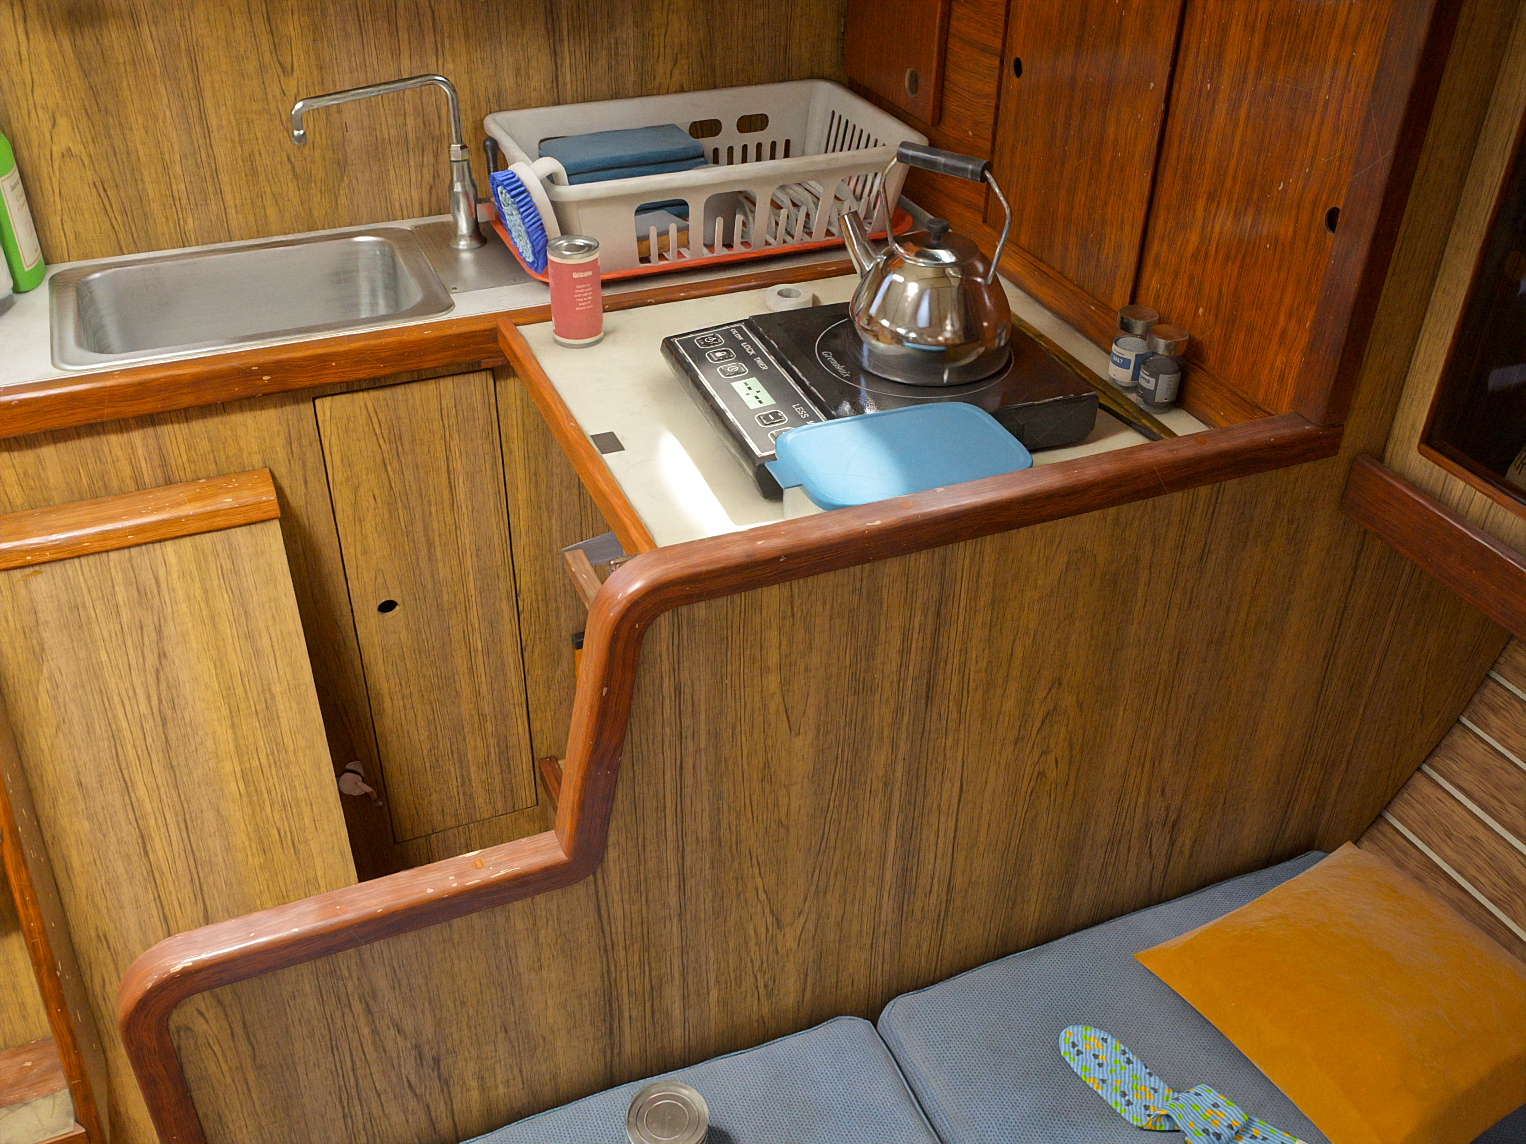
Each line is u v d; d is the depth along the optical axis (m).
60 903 1.576
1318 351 1.231
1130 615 1.294
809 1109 1.317
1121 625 1.297
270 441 1.623
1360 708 1.526
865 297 1.410
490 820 2.065
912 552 1.139
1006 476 1.176
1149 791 1.455
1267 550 1.321
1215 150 1.397
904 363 1.392
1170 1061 1.365
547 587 1.883
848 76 2.025
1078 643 1.287
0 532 1.514
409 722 1.913
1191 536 1.269
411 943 1.161
